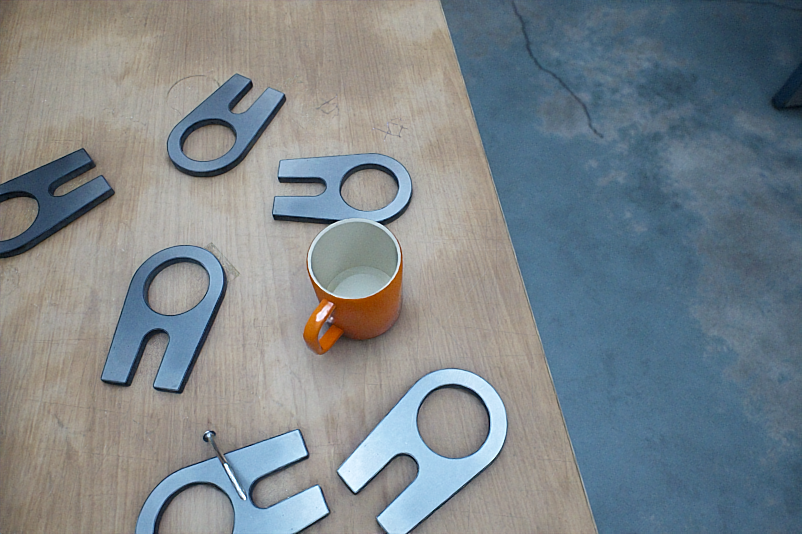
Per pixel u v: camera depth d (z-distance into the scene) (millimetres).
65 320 543
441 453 479
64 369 519
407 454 471
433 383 499
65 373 517
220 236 587
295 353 524
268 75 700
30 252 581
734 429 1268
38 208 596
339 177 610
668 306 1415
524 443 482
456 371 504
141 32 742
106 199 612
